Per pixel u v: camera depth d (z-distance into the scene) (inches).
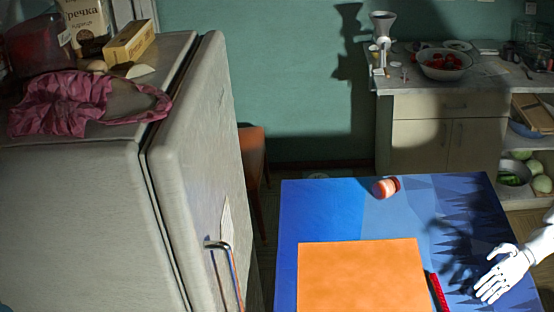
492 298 44.91
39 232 33.84
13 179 30.99
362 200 62.63
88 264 35.45
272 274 94.86
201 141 36.60
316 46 105.21
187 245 33.56
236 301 38.98
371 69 89.33
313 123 116.44
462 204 60.01
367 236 57.02
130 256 34.53
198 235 34.32
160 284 36.15
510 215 101.76
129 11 98.21
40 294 38.49
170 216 31.98
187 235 33.06
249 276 57.75
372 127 116.25
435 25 100.53
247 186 92.57
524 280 48.10
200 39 46.55
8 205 32.48
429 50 90.73
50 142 31.11
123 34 41.83
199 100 36.38
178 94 35.52
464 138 90.58
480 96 85.19
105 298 37.80
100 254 34.66
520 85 82.87
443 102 86.43
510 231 54.82
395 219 59.01
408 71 90.06
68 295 38.09
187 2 100.51
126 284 36.47
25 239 34.45
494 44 98.05
